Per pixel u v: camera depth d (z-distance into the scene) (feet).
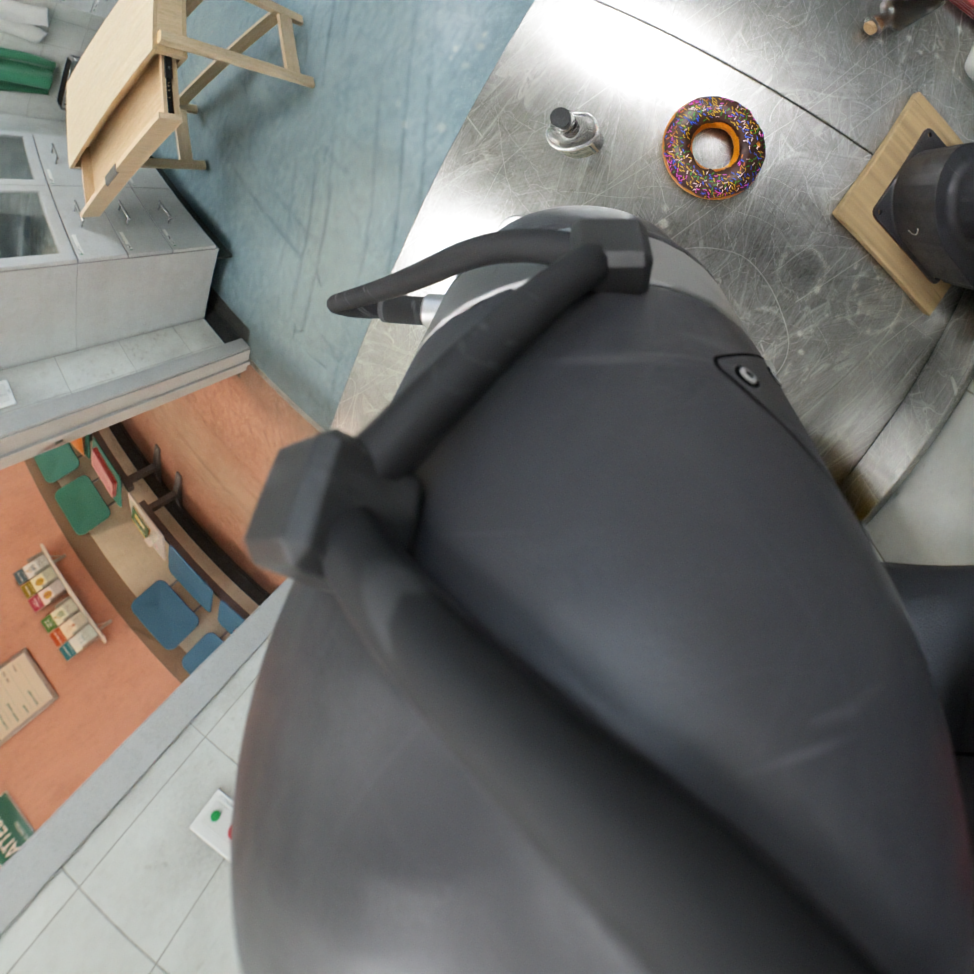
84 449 4.637
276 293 5.009
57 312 2.357
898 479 0.971
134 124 2.876
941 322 1.163
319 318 4.878
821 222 1.248
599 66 1.360
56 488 3.677
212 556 5.462
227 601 4.341
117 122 2.951
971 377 0.937
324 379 4.886
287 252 4.963
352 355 4.797
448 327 0.199
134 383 3.046
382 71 4.720
